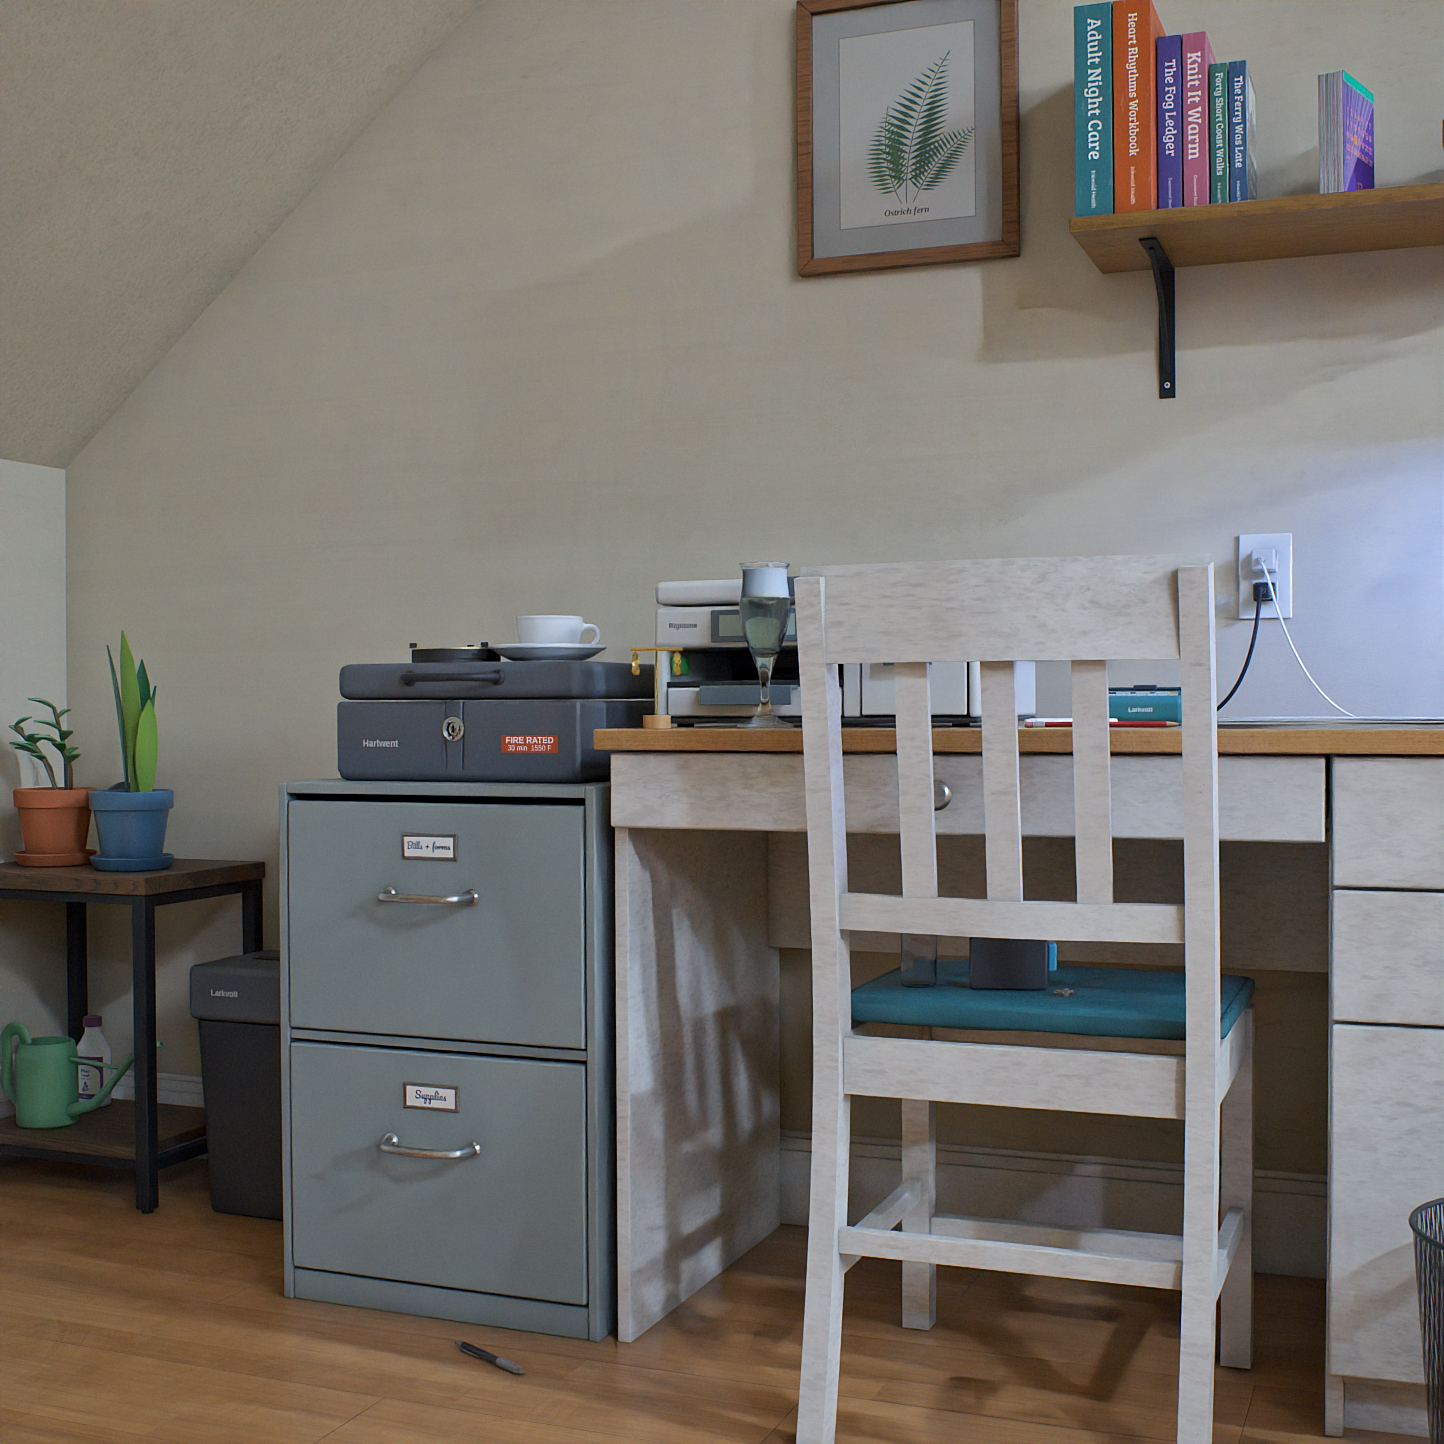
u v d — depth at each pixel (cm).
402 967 228.5
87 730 319.3
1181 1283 176.3
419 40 286.5
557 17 283.1
